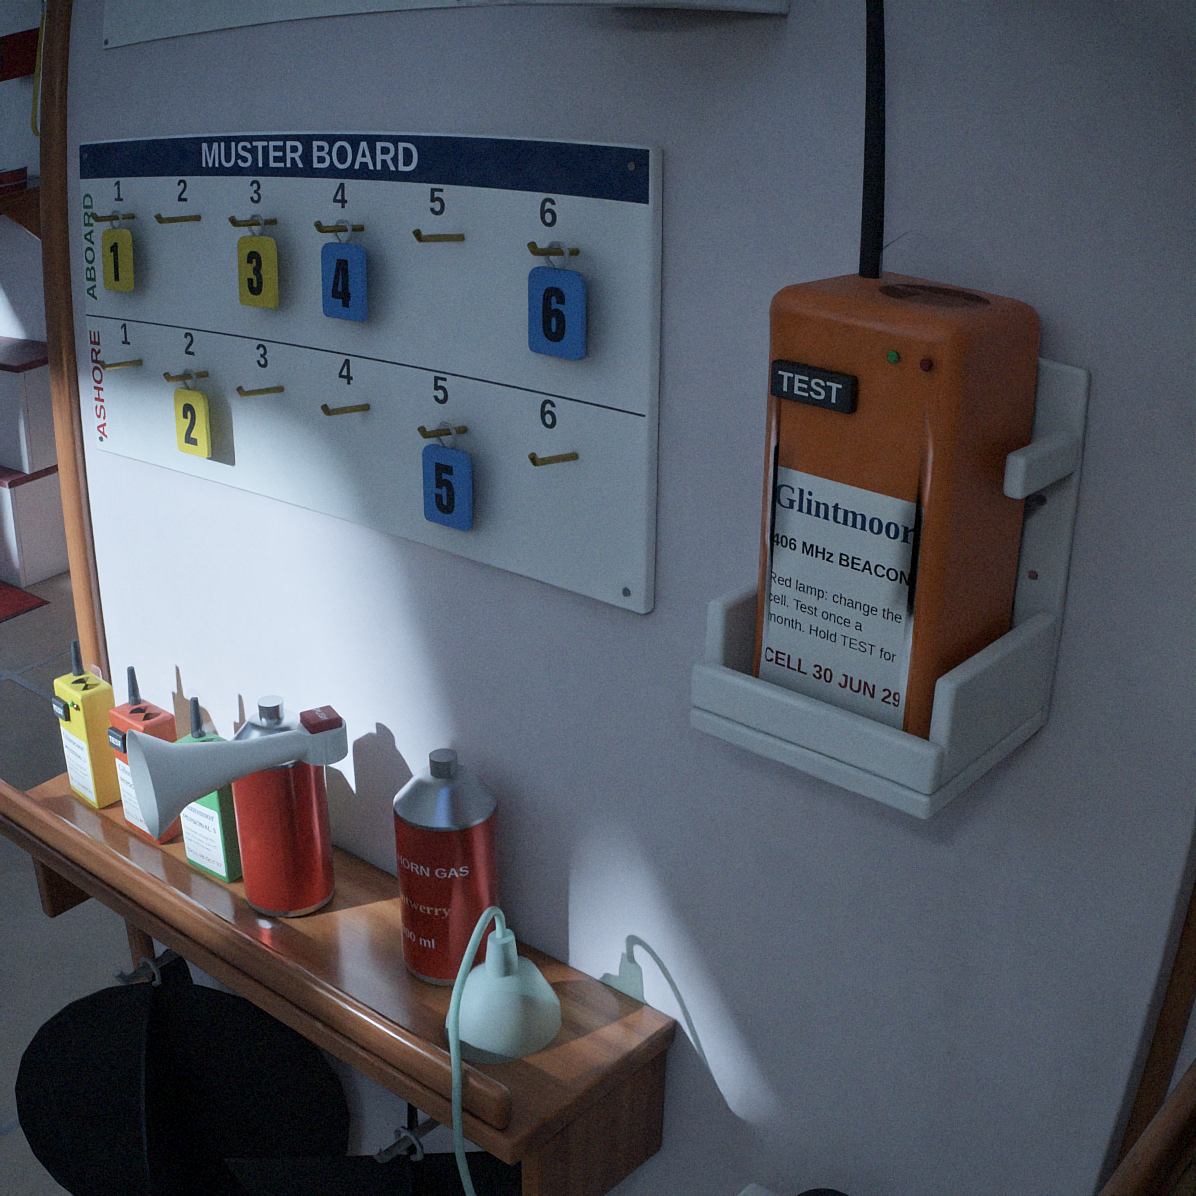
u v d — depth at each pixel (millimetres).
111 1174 1325
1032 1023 805
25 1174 1865
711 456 792
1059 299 620
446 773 962
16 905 2387
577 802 976
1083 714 708
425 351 879
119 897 1114
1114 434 633
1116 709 694
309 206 889
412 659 1026
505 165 777
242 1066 1266
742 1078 980
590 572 869
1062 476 635
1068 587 684
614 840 968
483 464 888
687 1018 992
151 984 1213
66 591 3524
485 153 781
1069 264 608
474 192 800
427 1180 1062
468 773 973
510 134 778
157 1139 1189
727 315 745
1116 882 733
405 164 822
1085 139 569
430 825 956
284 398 983
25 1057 1247
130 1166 1321
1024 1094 828
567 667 931
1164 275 578
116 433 1134
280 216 910
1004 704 668
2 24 3096
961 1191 891
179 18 899
